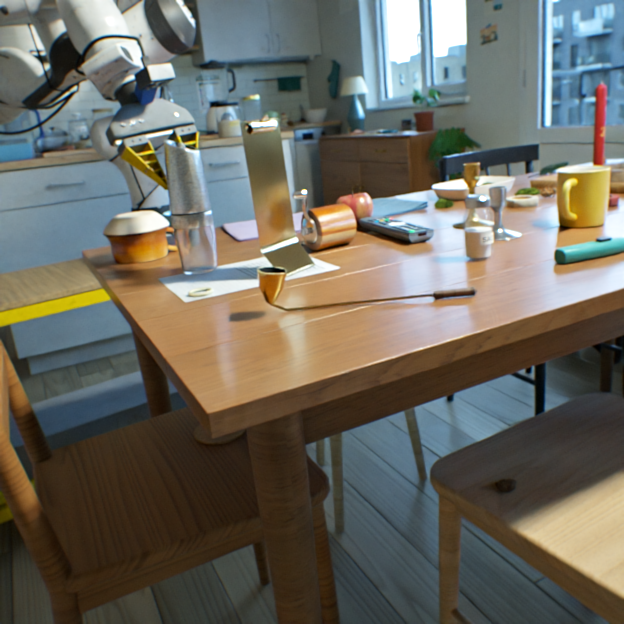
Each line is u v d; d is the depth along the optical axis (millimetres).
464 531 1436
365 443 1859
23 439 1016
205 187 934
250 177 854
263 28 4991
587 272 766
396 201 1415
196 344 650
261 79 5425
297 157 5130
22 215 2471
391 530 1464
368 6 4644
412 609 1228
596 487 820
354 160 4273
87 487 941
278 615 676
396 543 1419
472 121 3793
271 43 5048
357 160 4236
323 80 5352
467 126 3843
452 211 1289
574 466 871
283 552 636
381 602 1254
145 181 1650
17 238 2482
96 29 919
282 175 908
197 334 681
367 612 1232
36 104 1196
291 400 525
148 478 948
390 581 1307
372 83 4802
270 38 5035
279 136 898
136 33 994
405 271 856
